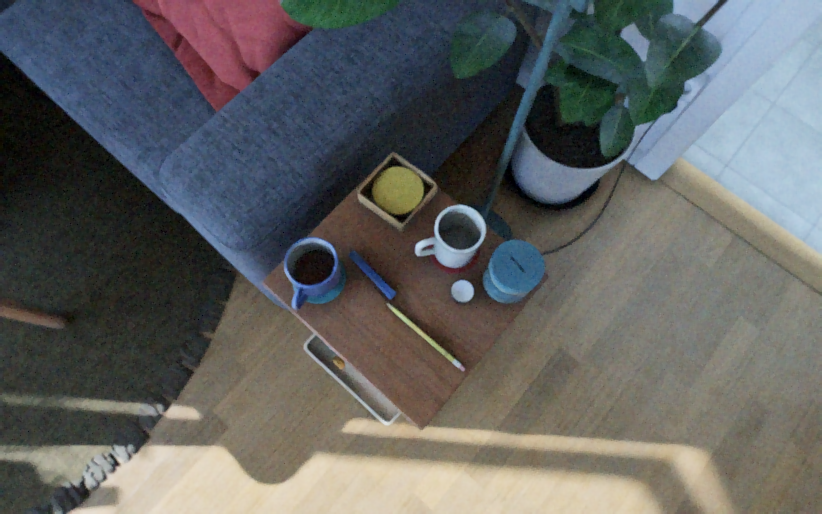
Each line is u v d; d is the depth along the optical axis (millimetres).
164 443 1352
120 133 1159
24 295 1466
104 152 1610
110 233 1527
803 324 1469
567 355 1435
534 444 1361
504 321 905
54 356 1415
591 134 1366
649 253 1531
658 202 1582
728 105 1237
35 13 1258
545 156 1311
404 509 1310
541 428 1374
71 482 1321
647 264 1520
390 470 1338
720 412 1392
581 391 1405
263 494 1317
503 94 1542
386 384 869
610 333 1455
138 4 1253
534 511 1312
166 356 1418
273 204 934
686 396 1404
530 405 1392
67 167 1593
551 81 1096
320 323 900
